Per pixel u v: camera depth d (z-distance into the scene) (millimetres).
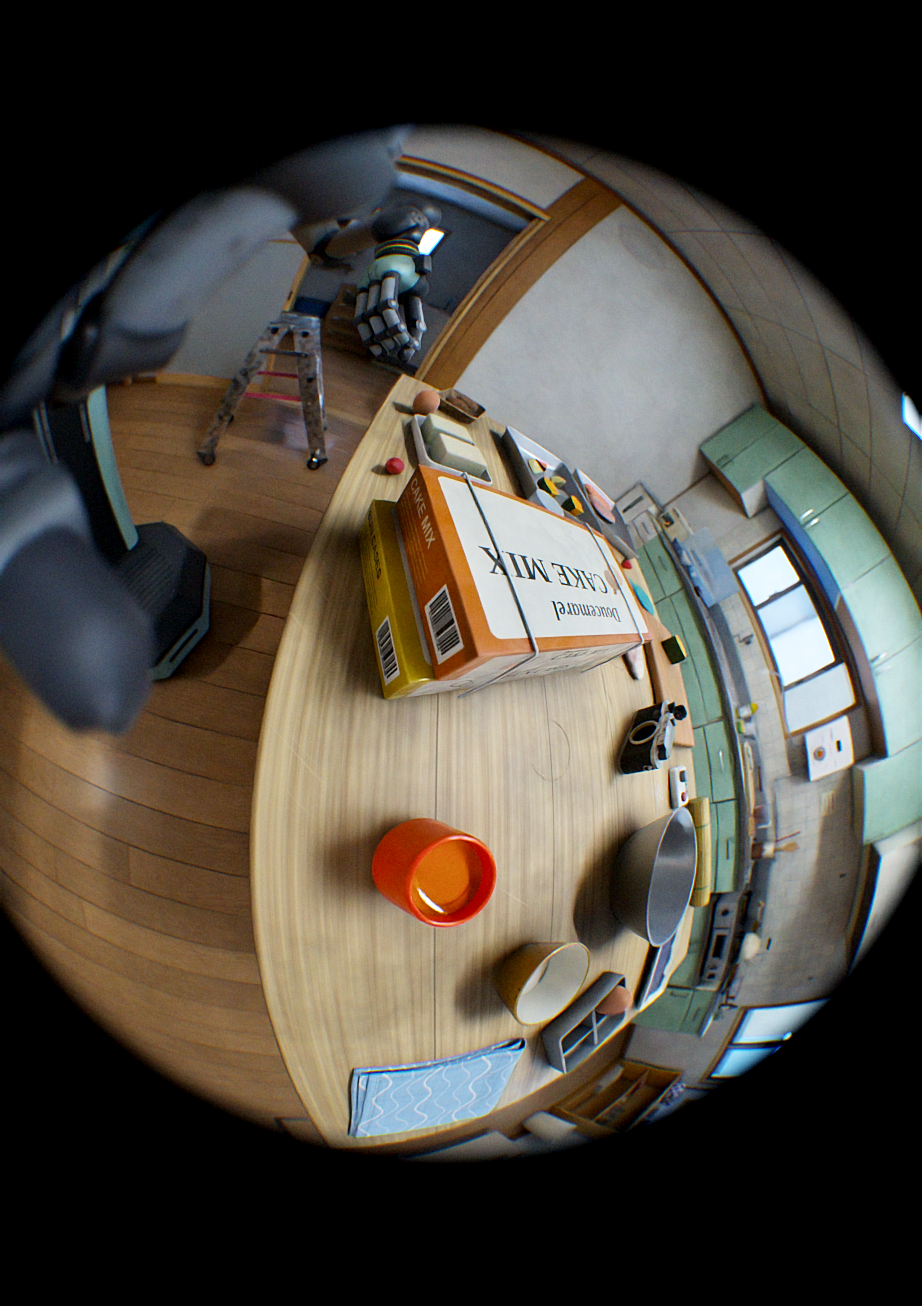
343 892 142
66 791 308
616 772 324
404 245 129
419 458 359
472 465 379
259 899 113
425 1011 109
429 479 197
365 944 128
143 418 827
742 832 821
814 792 687
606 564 312
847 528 523
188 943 345
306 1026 67
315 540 239
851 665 633
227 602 912
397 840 147
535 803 245
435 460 371
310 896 130
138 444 795
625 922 197
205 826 599
